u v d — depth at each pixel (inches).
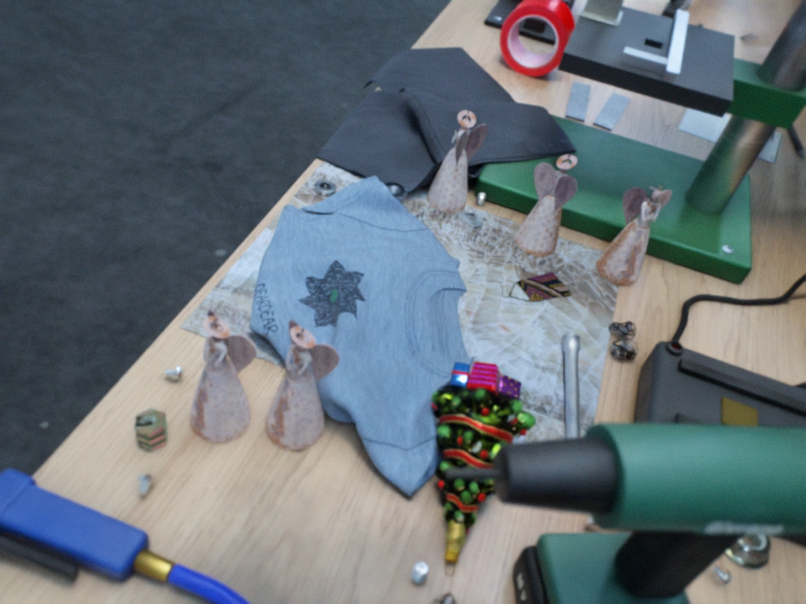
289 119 100.62
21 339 66.03
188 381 23.86
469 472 13.87
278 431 22.16
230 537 20.25
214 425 21.80
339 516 21.21
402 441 22.91
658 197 28.67
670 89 28.59
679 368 25.03
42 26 107.31
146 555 18.89
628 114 43.04
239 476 21.64
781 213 37.49
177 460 21.71
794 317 31.45
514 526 21.90
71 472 20.95
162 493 20.89
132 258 75.74
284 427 21.95
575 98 43.17
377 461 21.87
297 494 21.50
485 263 30.74
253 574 19.60
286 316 25.07
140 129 92.90
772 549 22.89
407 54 44.00
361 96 108.63
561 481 13.59
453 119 36.55
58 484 20.64
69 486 20.64
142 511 20.42
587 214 32.78
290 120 100.47
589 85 44.73
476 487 20.86
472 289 29.38
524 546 21.48
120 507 20.41
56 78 98.13
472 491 20.83
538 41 48.76
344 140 35.67
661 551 16.43
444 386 23.60
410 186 33.56
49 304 69.49
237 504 20.99
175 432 22.39
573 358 26.59
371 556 20.49
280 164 92.44
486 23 49.18
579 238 33.23
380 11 132.20
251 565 19.77
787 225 36.74
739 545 22.06
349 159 34.38
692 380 24.93
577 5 54.63
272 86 106.39
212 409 21.45
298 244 28.92
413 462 22.07
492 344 27.26
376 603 19.57
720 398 24.53
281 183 89.52
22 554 18.53
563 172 29.41
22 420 60.15
